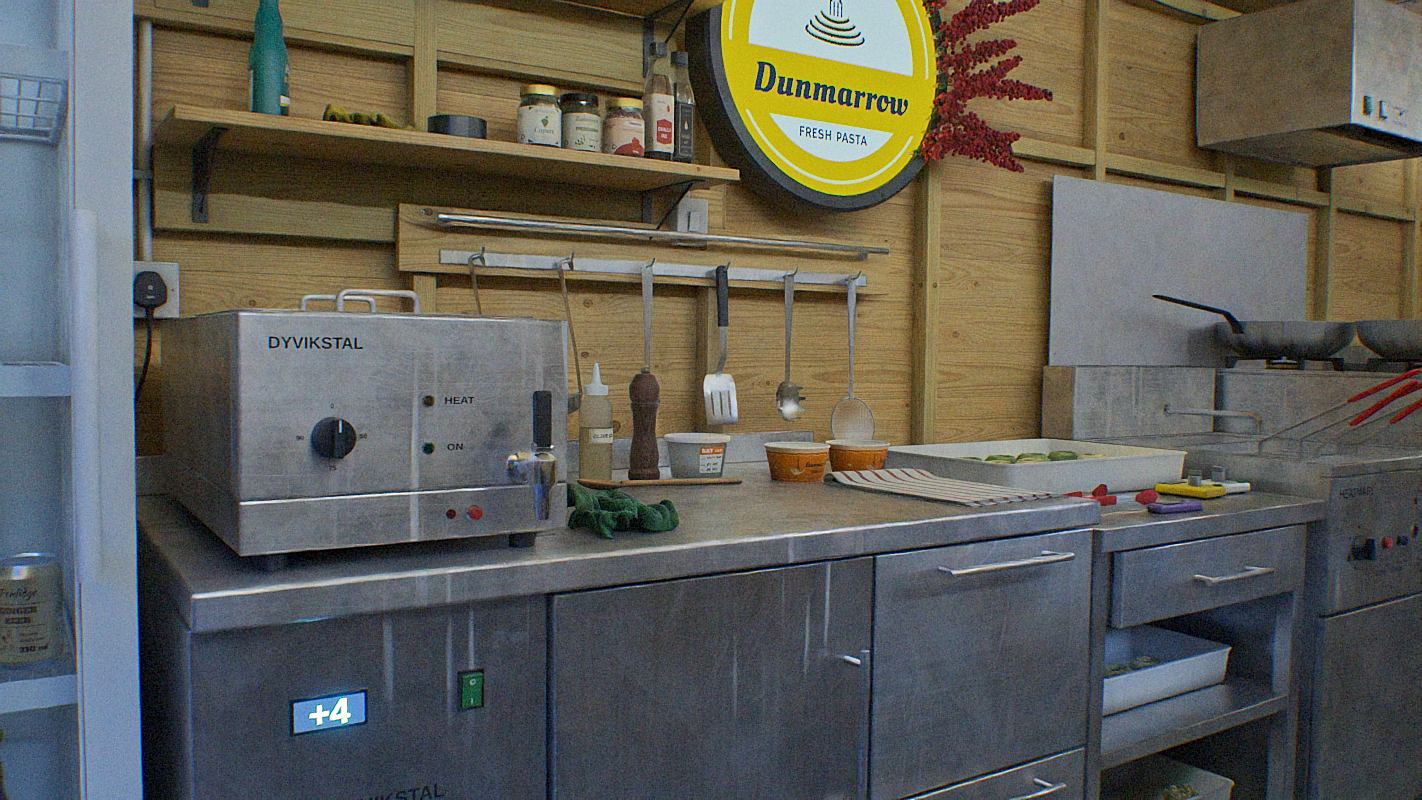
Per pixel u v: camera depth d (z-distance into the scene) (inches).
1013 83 96.66
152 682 50.61
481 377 46.81
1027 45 107.44
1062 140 110.91
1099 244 111.88
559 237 78.10
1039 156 106.80
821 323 94.69
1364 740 89.45
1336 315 142.67
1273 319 130.70
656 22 82.37
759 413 91.49
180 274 66.77
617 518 53.58
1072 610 67.42
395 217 72.22
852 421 97.14
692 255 84.32
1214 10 120.94
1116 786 93.17
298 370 42.63
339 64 71.41
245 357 41.52
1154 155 119.45
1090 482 84.34
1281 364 117.50
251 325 41.59
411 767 45.14
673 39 83.25
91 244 38.47
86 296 38.43
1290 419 111.56
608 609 49.40
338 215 70.18
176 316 64.83
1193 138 123.31
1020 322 108.64
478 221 72.64
